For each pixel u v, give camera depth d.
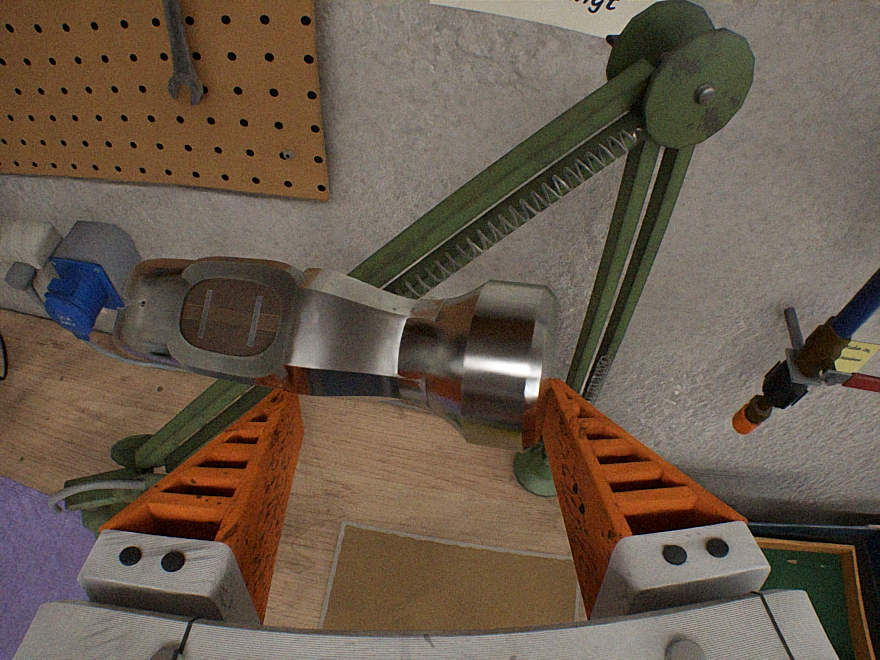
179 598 0.077
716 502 0.096
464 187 0.212
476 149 0.353
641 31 0.182
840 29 0.228
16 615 0.431
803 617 0.066
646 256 0.287
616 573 0.088
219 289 0.128
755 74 0.265
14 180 0.433
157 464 0.325
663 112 0.186
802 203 0.330
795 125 0.284
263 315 0.124
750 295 0.417
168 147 0.355
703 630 0.066
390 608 0.491
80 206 0.454
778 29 0.239
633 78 0.185
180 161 0.365
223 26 0.273
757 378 0.511
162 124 0.338
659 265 0.410
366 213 0.417
